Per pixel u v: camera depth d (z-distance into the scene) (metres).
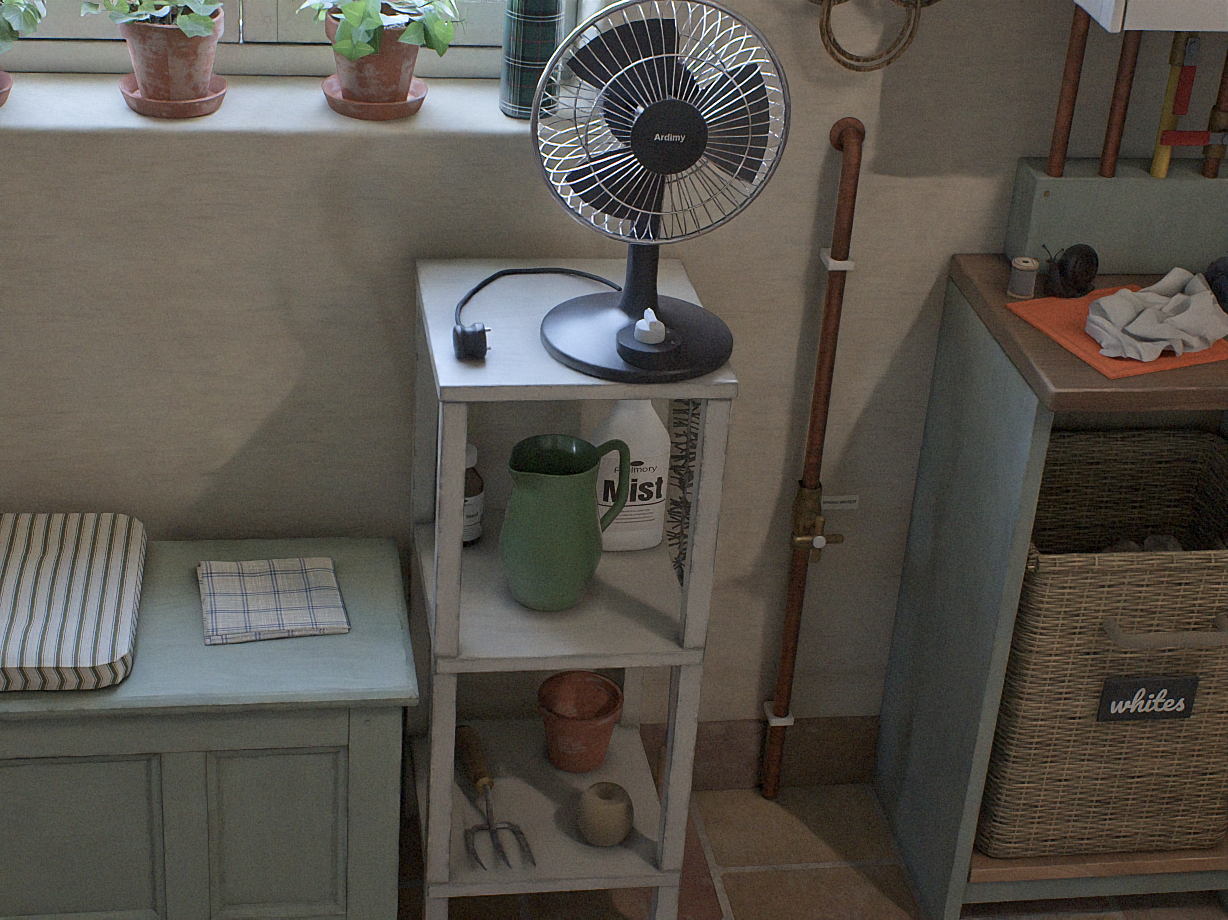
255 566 2.532
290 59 2.575
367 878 2.490
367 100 2.474
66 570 2.443
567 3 2.596
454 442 2.265
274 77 2.581
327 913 2.506
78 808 2.389
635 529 2.607
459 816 2.660
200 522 2.655
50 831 2.398
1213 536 2.775
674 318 2.327
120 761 2.367
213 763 2.382
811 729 2.948
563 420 2.667
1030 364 2.381
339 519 2.684
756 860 2.846
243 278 2.508
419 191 2.491
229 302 2.520
